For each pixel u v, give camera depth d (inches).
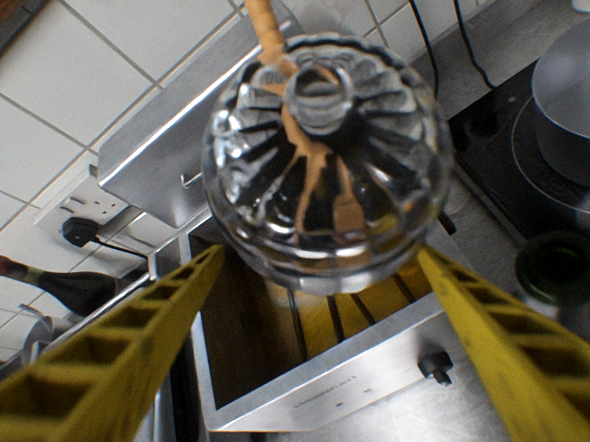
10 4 14.75
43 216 23.24
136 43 18.52
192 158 15.80
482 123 18.18
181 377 19.01
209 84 13.81
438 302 10.61
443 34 22.36
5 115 19.10
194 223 18.43
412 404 16.84
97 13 17.05
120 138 16.08
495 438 14.68
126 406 2.89
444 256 5.17
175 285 4.46
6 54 17.11
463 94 22.55
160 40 18.75
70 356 3.19
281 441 19.38
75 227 23.50
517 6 22.08
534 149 16.26
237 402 12.75
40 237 25.71
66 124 20.46
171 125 14.40
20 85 18.28
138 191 16.22
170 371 18.64
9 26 16.33
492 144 17.43
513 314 3.62
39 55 17.57
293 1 19.29
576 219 14.22
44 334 29.45
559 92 16.37
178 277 4.79
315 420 16.31
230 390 14.38
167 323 3.70
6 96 18.49
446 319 11.15
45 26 16.78
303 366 12.01
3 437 2.24
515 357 2.88
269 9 5.26
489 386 3.30
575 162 13.65
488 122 18.03
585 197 14.37
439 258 5.20
